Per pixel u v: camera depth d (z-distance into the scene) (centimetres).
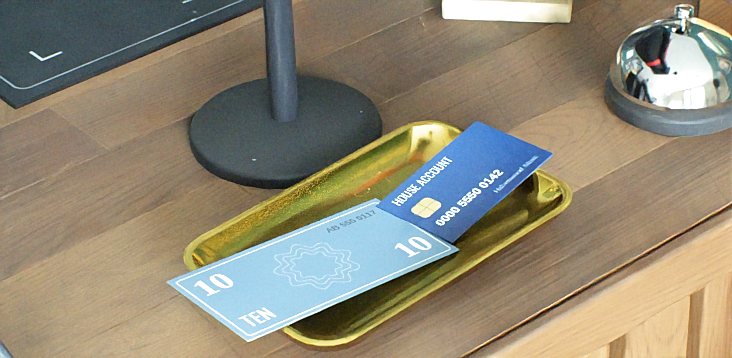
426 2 125.5
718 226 104.3
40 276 102.4
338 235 103.0
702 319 110.1
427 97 115.9
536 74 117.7
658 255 102.2
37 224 106.3
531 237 103.9
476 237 103.5
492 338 97.0
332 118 111.6
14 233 105.7
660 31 111.7
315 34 122.5
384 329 97.8
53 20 124.3
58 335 98.2
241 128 111.1
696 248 103.3
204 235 102.2
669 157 109.8
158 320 99.0
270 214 104.5
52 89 117.4
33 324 99.0
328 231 103.3
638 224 104.6
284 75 109.8
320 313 98.5
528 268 101.6
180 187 108.8
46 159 111.6
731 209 105.4
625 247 102.9
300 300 97.5
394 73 118.3
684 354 110.2
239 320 95.8
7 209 107.6
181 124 114.3
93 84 118.3
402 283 100.4
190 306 99.8
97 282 101.8
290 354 96.4
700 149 110.4
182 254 103.6
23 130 114.2
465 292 100.1
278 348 96.8
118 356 96.7
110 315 99.4
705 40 111.0
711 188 107.1
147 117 115.0
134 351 97.0
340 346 95.1
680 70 110.0
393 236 103.2
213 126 111.8
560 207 103.3
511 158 107.1
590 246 103.0
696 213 105.2
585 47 120.1
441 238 103.5
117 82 118.4
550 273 101.2
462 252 102.4
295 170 108.2
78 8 125.5
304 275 99.5
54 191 108.9
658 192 107.0
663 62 110.4
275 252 101.3
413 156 109.9
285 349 96.7
